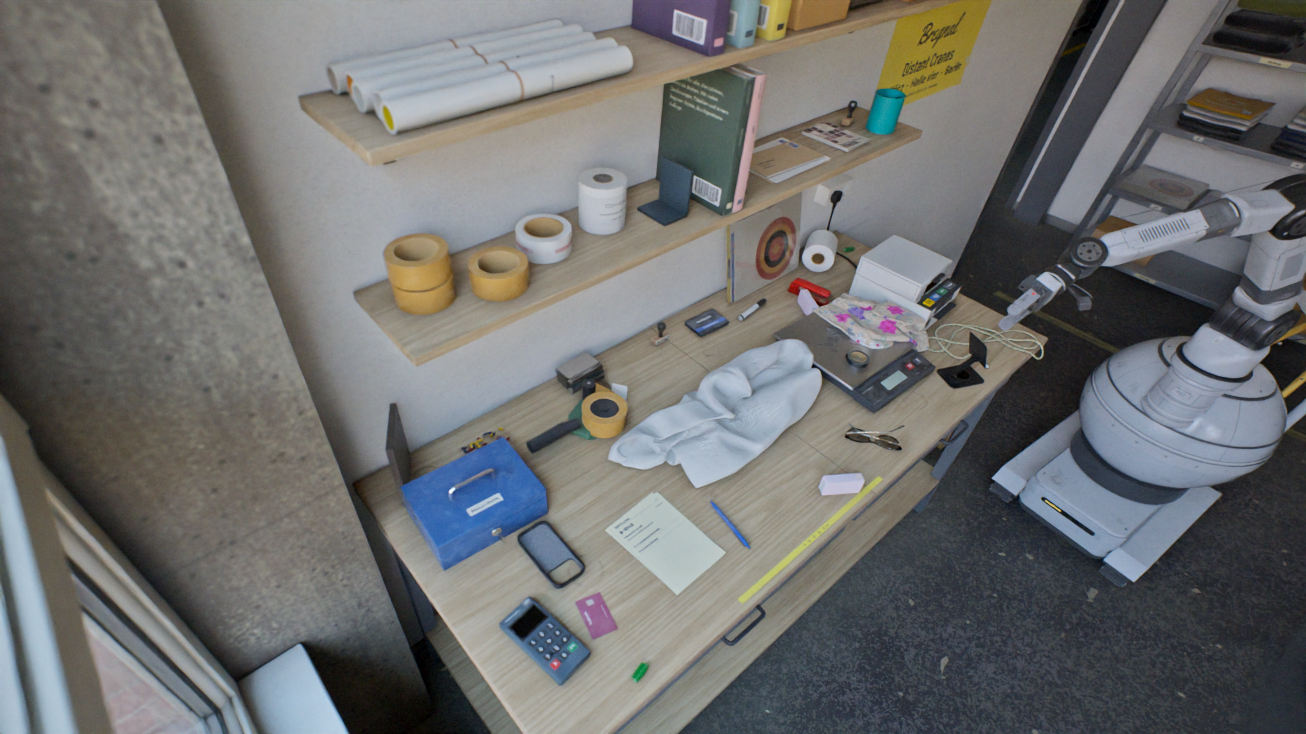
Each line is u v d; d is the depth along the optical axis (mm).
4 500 613
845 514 1486
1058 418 3009
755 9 1191
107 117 695
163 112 724
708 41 1163
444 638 1935
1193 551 2515
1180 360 2028
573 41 1096
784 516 1477
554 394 1731
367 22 995
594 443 1613
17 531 590
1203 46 3124
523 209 1400
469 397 1615
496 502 1368
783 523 1463
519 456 1461
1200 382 1992
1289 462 2867
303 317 1198
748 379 1715
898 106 1797
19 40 624
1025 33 2557
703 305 2035
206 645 1211
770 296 2082
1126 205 3962
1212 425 2091
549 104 999
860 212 2474
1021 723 2033
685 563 1380
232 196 817
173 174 762
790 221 2083
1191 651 2227
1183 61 3193
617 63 1058
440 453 1572
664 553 1395
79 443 861
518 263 1227
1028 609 2312
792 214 2076
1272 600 2381
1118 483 2402
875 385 1755
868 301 1941
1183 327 3548
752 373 1726
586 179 1363
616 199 1358
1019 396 3106
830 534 1447
